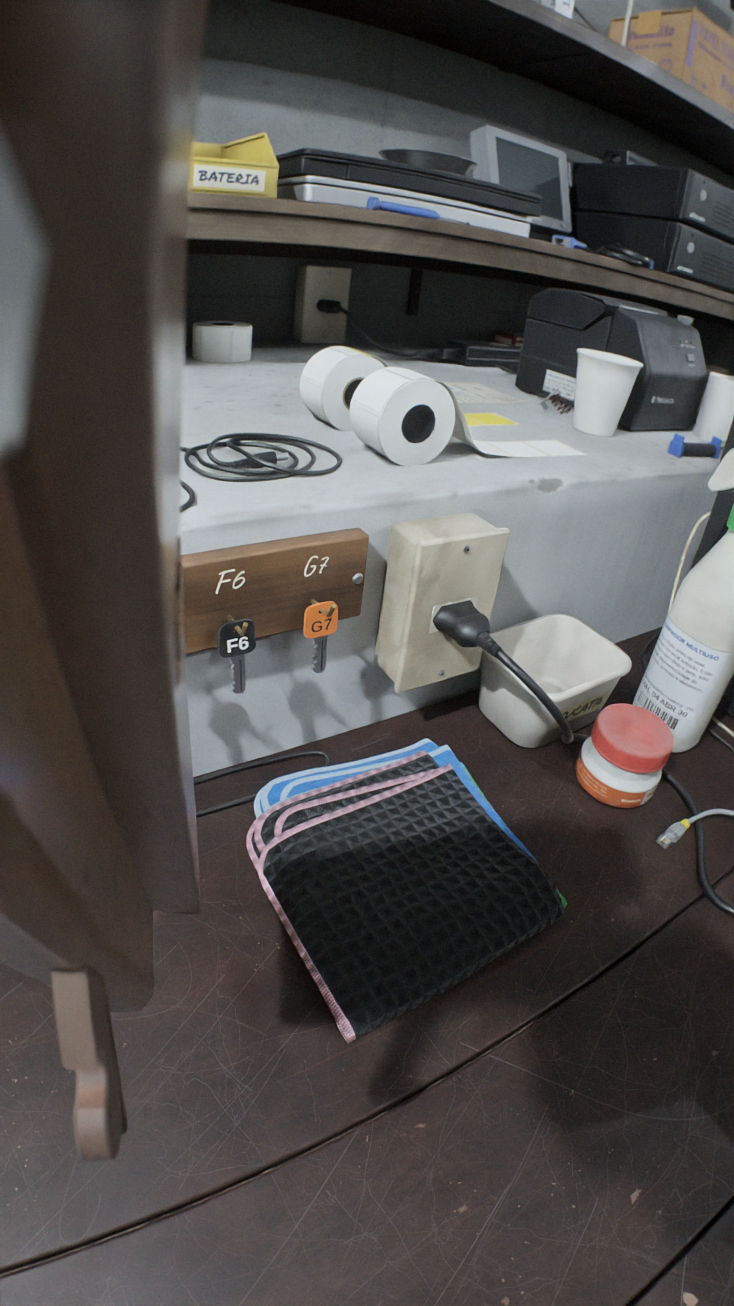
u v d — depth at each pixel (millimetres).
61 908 82
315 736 488
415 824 388
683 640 462
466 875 356
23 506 62
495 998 315
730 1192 221
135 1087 252
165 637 84
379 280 953
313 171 594
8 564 61
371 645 468
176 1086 256
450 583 417
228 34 640
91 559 70
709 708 477
